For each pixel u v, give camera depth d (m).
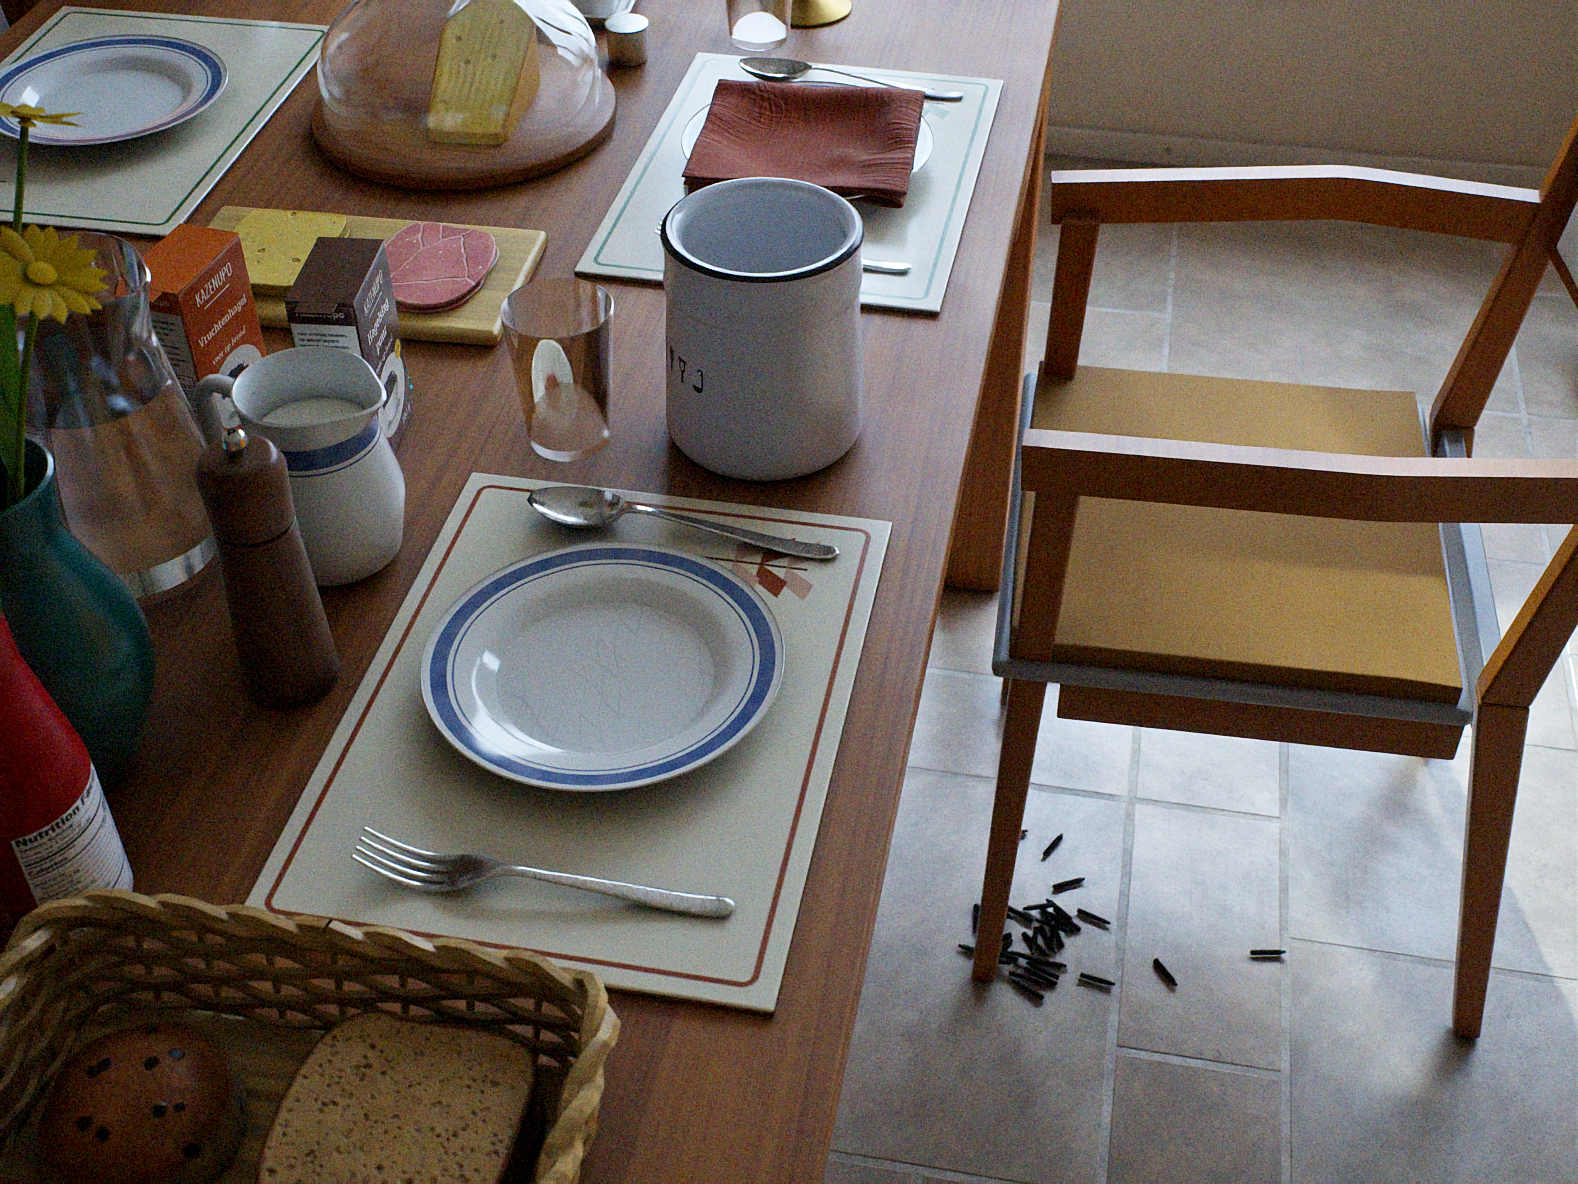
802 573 1.166
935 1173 1.707
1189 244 2.933
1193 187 1.720
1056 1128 1.741
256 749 1.060
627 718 1.061
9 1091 0.863
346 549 1.133
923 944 1.903
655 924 0.959
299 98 1.665
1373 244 2.931
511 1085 0.829
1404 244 2.931
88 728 0.976
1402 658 1.546
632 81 1.688
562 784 1.004
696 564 1.142
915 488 1.238
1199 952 1.894
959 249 1.467
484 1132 0.811
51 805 0.890
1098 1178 1.703
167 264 1.194
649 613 1.129
